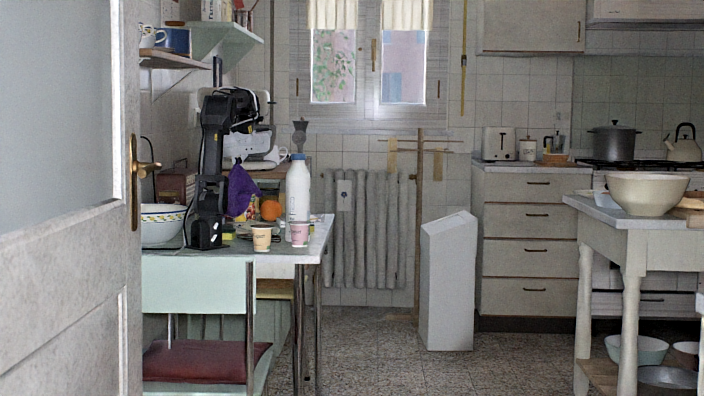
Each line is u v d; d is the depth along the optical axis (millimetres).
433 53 4839
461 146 4888
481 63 4837
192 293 2029
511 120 4865
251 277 2012
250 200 2834
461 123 4875
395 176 4766
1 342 1118
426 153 4898
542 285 4356
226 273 2024
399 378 3678
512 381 3662
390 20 4796
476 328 4536
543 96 4846
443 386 3582
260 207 2938
